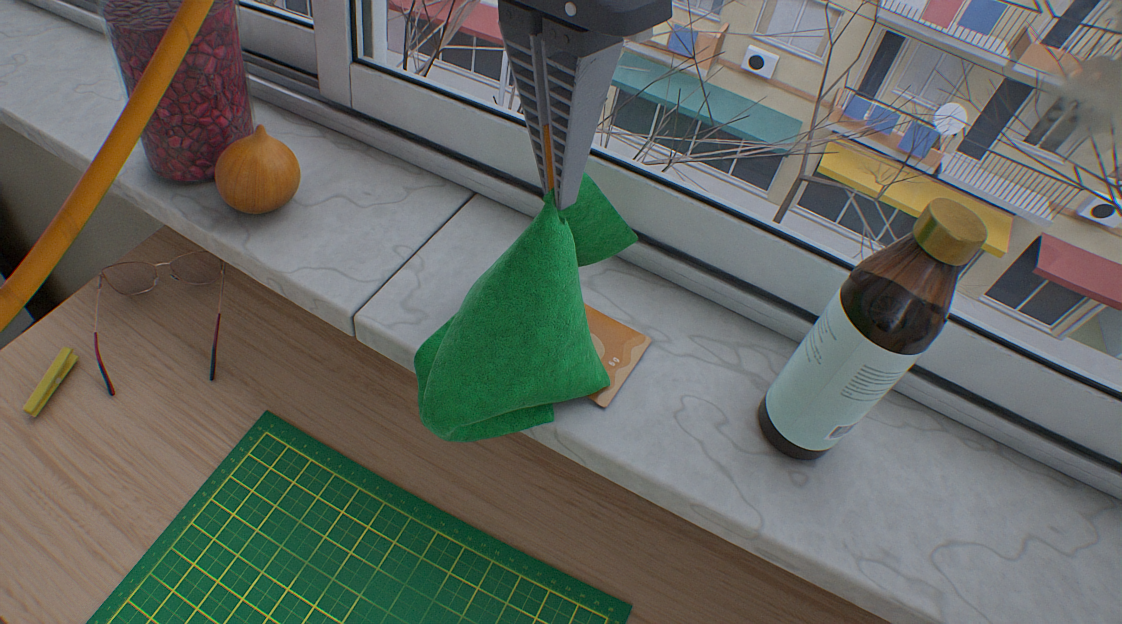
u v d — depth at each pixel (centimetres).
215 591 44.0
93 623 41.1
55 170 89.3
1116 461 40.8
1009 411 43.0
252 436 53.3
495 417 41.6
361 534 48.8
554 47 28.8
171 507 48.2
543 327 37.8
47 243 13.2
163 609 42.5
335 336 62.0
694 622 46.7
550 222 36.2
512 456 55.3
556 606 46.5
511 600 46.5
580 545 50.4
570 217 39.2
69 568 43.6
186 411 54.3
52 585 42.6
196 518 47.6
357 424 55.8
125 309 61.0
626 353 44.9
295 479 51.2
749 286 49.3
